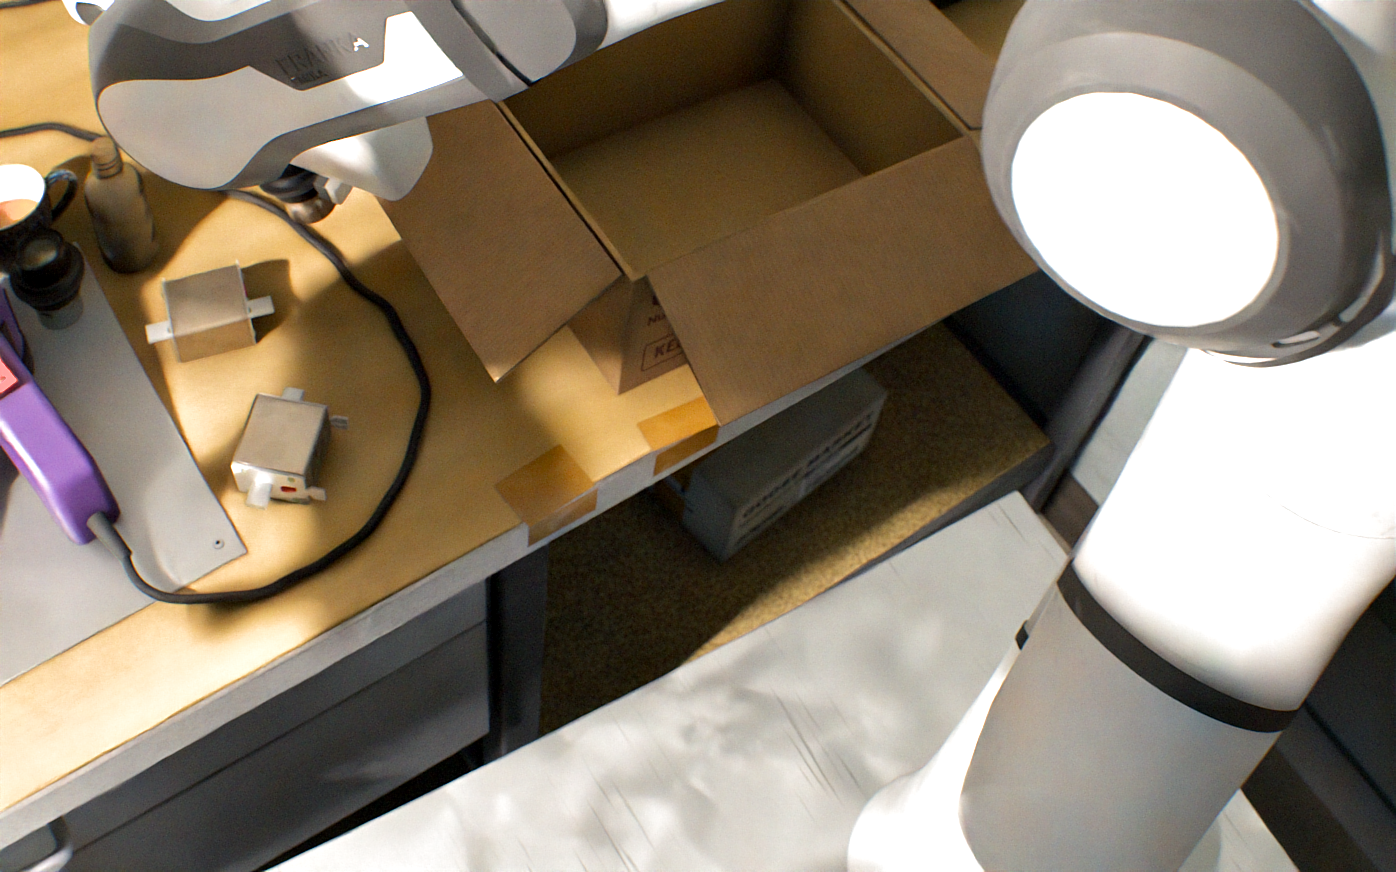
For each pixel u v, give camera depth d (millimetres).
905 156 943
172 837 937
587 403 868
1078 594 536
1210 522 462
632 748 915
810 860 886
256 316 856
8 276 862
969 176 863
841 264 820
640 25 446
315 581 780
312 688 902
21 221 820
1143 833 523
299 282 892
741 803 903
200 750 866
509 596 1005
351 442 832
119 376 833
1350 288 333
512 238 812
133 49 501
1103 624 519
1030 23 332
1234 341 346
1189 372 466
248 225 912
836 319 812
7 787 687
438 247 829
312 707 923
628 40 917
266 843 1053
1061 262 348
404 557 796
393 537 802
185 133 517
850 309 817
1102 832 523
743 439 1533
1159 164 308
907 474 1678
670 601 1550
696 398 879
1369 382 385
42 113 948
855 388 1589
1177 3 302
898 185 844
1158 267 324
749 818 897
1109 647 516
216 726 756
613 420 863
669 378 885
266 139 517
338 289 892
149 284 877
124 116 519
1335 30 308
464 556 801
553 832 876
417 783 1630
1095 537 539
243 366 852
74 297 831
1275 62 295
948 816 742
